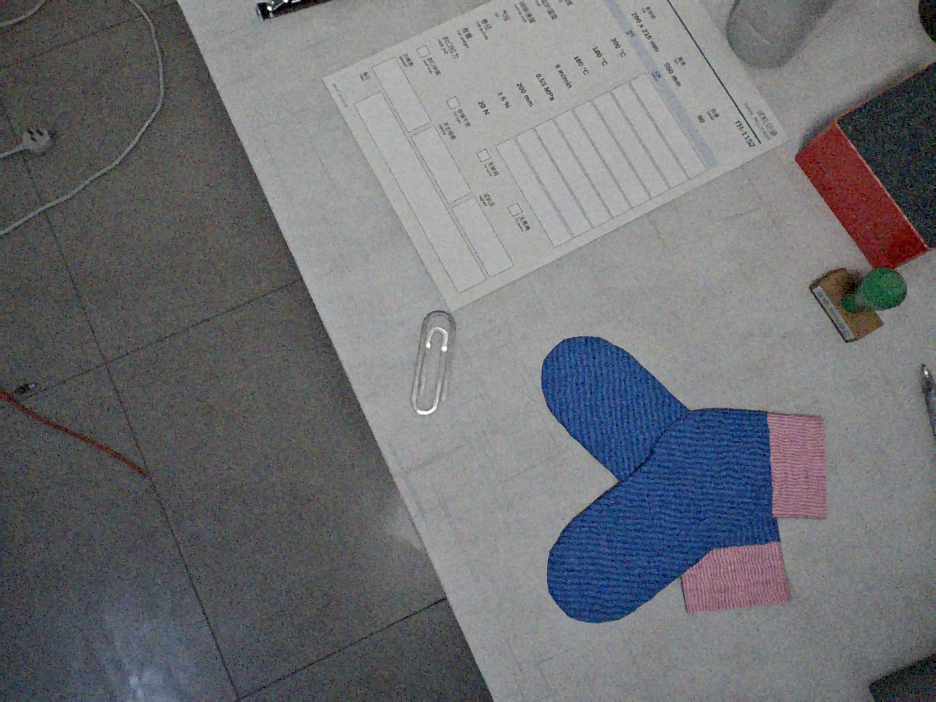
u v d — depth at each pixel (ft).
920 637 1.743
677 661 1.716
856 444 1.824
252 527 4.210
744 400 1.836
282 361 4.392
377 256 1.875
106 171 4.567
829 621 1.744
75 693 4.018
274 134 1.928
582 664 1.708
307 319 4.445
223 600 4.132
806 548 1.773
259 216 4.555
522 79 1.975
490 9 2.011
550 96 1.969
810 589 1.756
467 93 1.963
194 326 4.415
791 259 1.909
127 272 4.463
